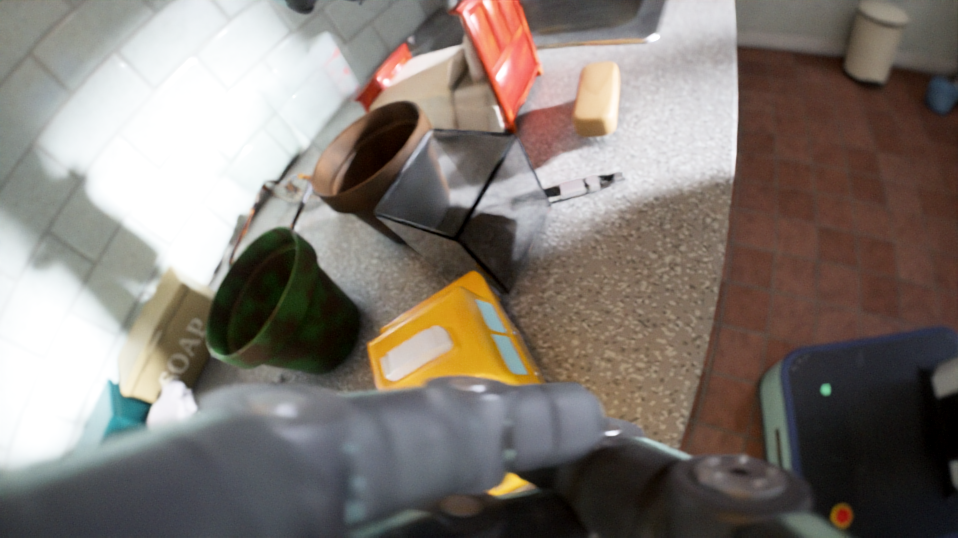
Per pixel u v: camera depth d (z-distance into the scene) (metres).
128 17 0.272
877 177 0.934
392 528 0.059
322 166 0.287
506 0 0.303
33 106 0.208
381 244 0.330
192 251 0.423
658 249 0.222
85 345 0.301
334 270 0.339
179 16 0.325
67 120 0.247
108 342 0.329
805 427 0.548
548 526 0.071
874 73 1.056
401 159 0.235
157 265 0.382
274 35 0.448
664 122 0.279
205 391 0.326
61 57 0.220
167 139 0.362
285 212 0.455
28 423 0.227
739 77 1.466
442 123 0.354
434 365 0.152
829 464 0.487
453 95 0.327
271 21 0.436
